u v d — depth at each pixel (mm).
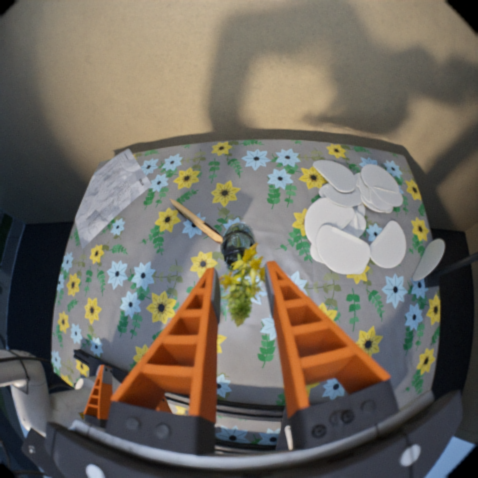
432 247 338
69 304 492
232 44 365
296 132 651
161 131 697
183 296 448
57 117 533
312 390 324
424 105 341
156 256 497
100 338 437
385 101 413
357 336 348
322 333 59
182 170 589
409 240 393
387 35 199
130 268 498
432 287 333
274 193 506
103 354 419
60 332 460
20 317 1459
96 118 594
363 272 395
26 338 1336
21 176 894
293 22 274
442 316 836
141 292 468
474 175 442
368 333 344
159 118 633
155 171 611
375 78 354
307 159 530
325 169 492
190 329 76
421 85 282
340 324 367
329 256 412
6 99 297
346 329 360
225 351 389
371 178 444
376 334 338
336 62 356
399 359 297
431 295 327
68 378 397
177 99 556
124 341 427
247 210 501
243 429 310
